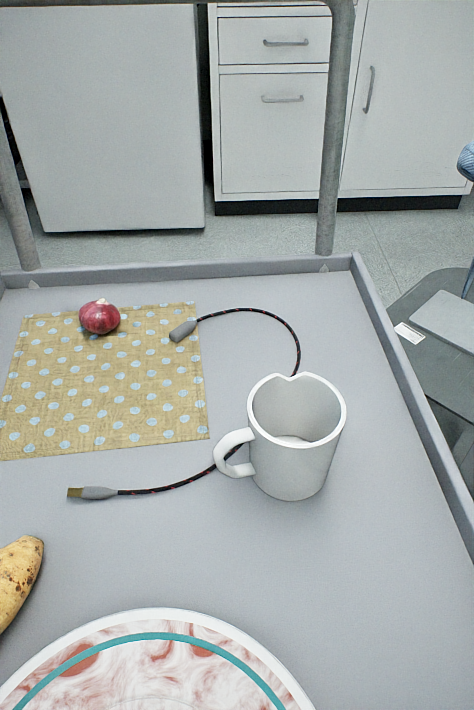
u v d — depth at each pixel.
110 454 0.489
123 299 0.658
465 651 0.368
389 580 0.404
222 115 1.686
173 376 0.560
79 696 0.342
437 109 1.709
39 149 1.624
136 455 0.488
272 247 1.848
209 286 0.677
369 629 0.379
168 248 1.844
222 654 0.352
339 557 0.417
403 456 0.487
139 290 0.671
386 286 1.682
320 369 0.569
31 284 0.670
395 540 0.427
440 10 1.503
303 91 1.645
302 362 0.576
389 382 0.555
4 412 0.524
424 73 1.626
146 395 0.540
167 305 0.647
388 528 0.435
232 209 1.992
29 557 0.381
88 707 0.339
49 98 1.516
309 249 1.838
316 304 0.650
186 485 0.465
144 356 0.582
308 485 0.432
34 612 0.387
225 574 0.408
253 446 0.421
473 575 0.407
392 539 0.428
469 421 0.912
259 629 0.379
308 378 0.438
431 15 1.511
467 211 2.031
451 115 1.726
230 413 0.524
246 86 1.625
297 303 0.651
